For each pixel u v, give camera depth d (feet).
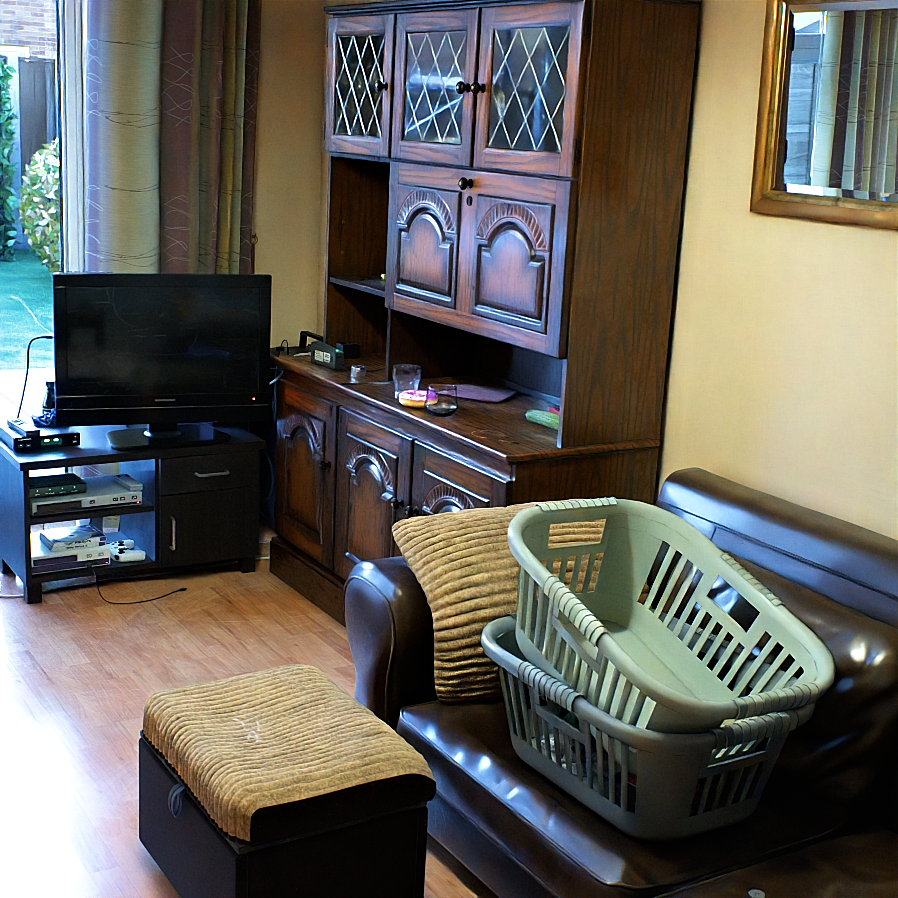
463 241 11.510
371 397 12.220
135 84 14.139
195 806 7.910
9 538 13.544
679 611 9.517
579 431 10.744
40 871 8.693
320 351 13.604
